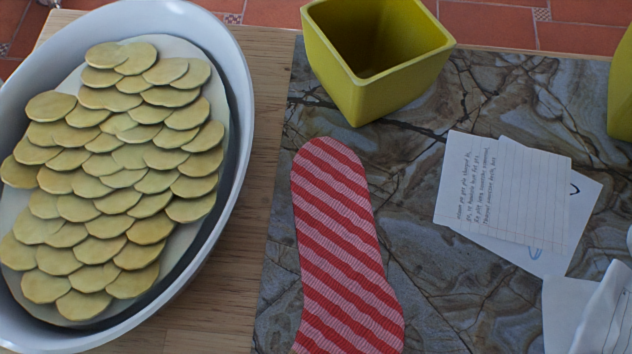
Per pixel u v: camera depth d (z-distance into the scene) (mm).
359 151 460
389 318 390
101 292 359
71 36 448
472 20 1784
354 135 468
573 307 400
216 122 430
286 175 447
